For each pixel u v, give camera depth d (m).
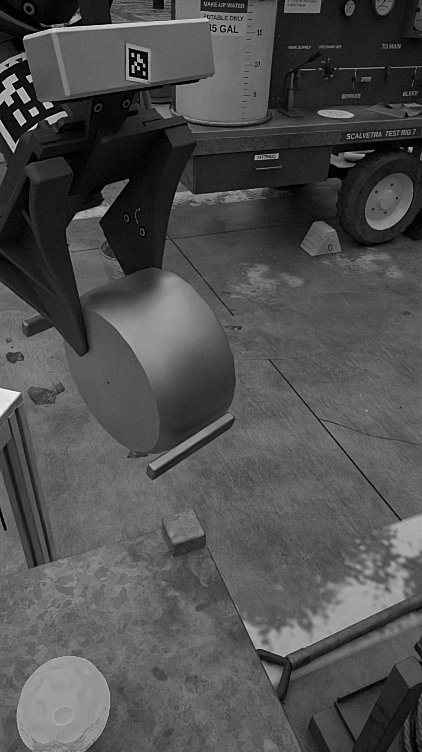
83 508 1.710
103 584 0.520
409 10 2.877
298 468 1.880
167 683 0.452
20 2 0.282
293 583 1.536
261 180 2.774
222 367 0.329
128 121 0.295
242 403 2.138
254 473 1.854
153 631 0.486
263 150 2.687
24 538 0.972
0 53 0.295
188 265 3.049
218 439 1.975
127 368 0.317
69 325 0.337
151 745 0.417
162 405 0.311
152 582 0.523
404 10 2.897
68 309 0.328
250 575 1.550
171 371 0.307
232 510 1.728
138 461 1.876
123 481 1.803
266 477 1.842
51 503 1.721
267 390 2.208
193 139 0.317
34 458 0.889
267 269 3.049
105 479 1.807
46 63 0.227
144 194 0.338
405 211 3.286
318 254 3.213
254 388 2.214
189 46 0.264
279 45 2.759
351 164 4.650
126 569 0.533
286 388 2.223
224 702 0.442
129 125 0.295
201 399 0.324
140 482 1.803
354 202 3.096
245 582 1.533
